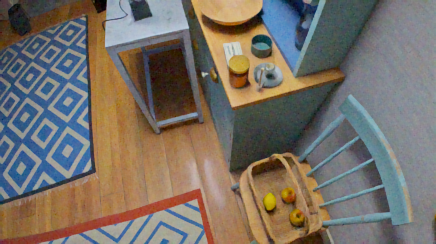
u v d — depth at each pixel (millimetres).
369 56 684
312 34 636
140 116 1775
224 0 1001
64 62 2080
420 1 449
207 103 1809
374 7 604
